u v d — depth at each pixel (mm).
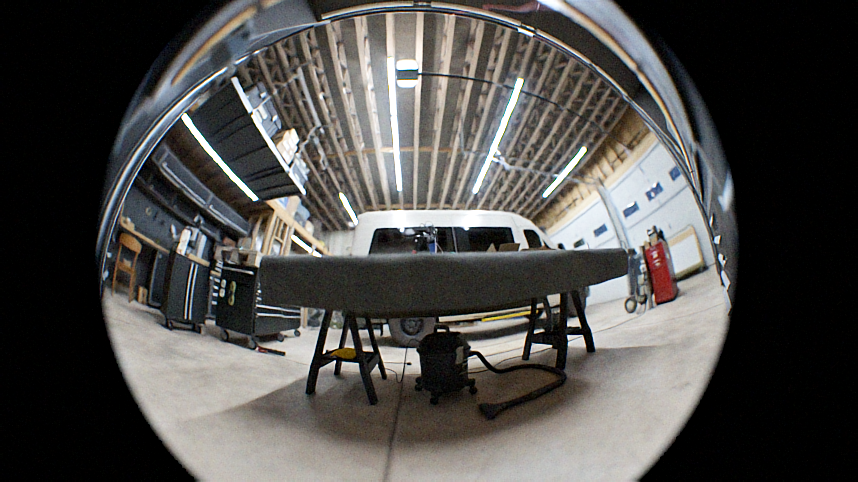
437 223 3473
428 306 632
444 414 639
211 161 1492
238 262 1381
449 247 3245
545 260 700
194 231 1241
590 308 3243
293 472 139
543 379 775
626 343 625
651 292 936
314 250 5636
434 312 1750
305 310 4358
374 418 598
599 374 504
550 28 328
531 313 1430
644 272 1068
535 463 181
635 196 2149
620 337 786
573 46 370
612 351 659
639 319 855
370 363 981
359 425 518
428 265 679
